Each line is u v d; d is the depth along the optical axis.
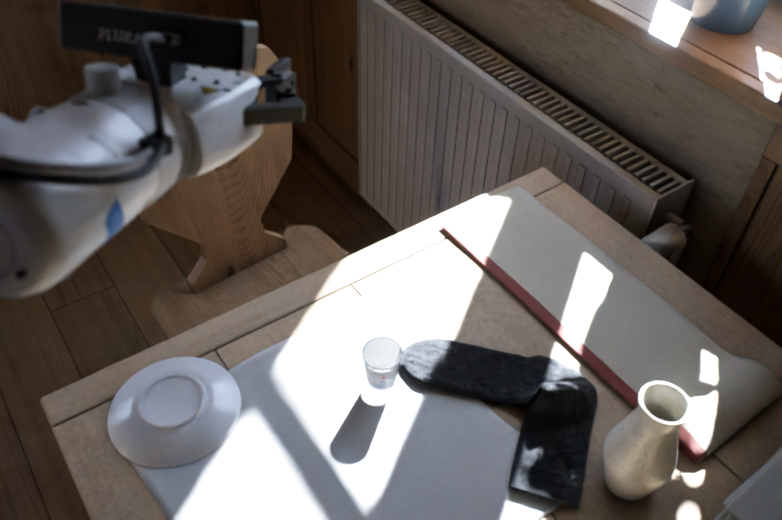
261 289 1.402
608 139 1.264
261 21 2.406
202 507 0.781
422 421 0.862
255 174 1.352
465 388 0.885
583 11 1.237
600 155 1.231
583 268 1.034
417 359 0.914
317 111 2.317
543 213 1.114
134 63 0.478
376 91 1.751
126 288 2.003
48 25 2.057
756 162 1.112
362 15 1.667
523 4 1.393
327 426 0.854
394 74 1.653
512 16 1.431
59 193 0.351
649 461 0.733
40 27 2.048
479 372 0.904
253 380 0.896
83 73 2.198
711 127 1.154
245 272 1.432
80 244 0.365
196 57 0.464
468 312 0.982
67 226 0.352
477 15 1.517
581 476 0.809
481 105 1.428
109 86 0.420
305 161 2.412
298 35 2.218
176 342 0.935
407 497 0.795
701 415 0.850
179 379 0.873
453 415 0.869
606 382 0.908
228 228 1.369
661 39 1.133
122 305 1.961
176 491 0.793
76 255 0.366
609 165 1.213
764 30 1.157
